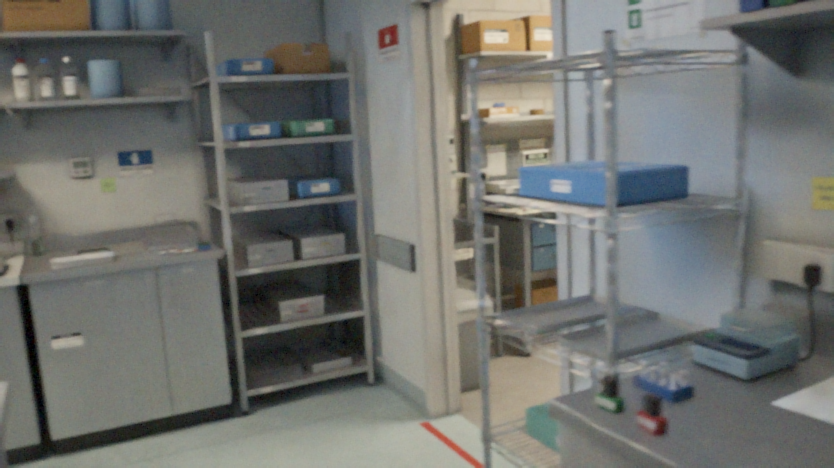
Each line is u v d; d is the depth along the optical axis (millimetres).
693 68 1848
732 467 1154
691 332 1861
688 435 1280
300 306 3890
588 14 2251
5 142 3660
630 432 1307
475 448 3274
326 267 4568
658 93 2030
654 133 2063
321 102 4361
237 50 4152
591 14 2238
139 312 3432
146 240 3903
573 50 2337
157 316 3473
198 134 4051
